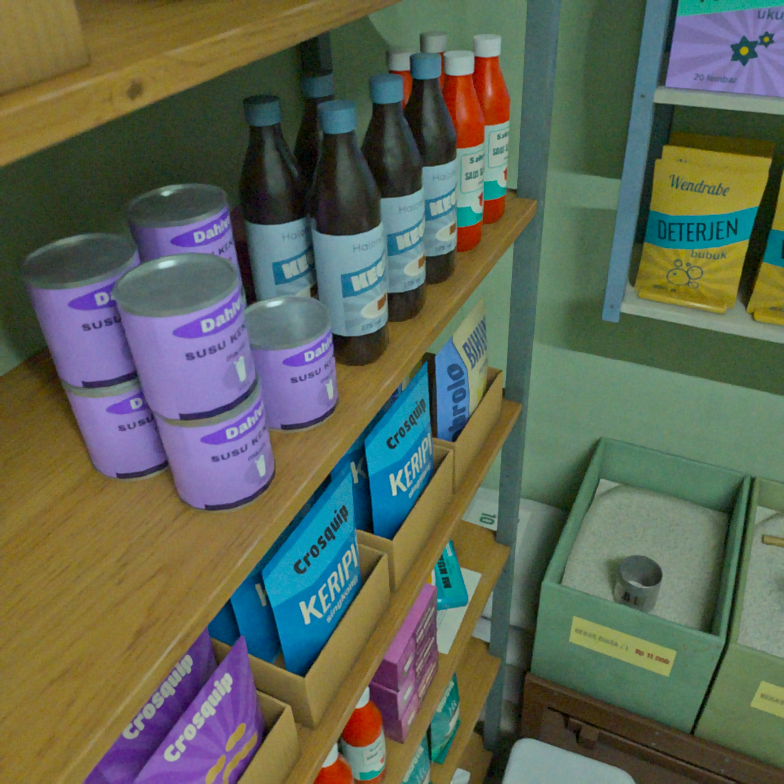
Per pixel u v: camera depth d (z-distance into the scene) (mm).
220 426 471
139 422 516
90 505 525
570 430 1870
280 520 513
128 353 487
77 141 686
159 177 792
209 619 460
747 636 1426
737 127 1318
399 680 937
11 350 675
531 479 2024
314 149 635
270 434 580
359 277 594
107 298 460
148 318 417
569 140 1465
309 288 640
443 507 933
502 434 1061
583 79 1389
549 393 1834
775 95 1035
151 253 529
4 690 410
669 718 1528
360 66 1110
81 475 550
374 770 953
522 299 1014
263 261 616
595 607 1438
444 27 1342
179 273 455
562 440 1899
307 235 615
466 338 931
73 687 410
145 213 532
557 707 1654
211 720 563
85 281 447
